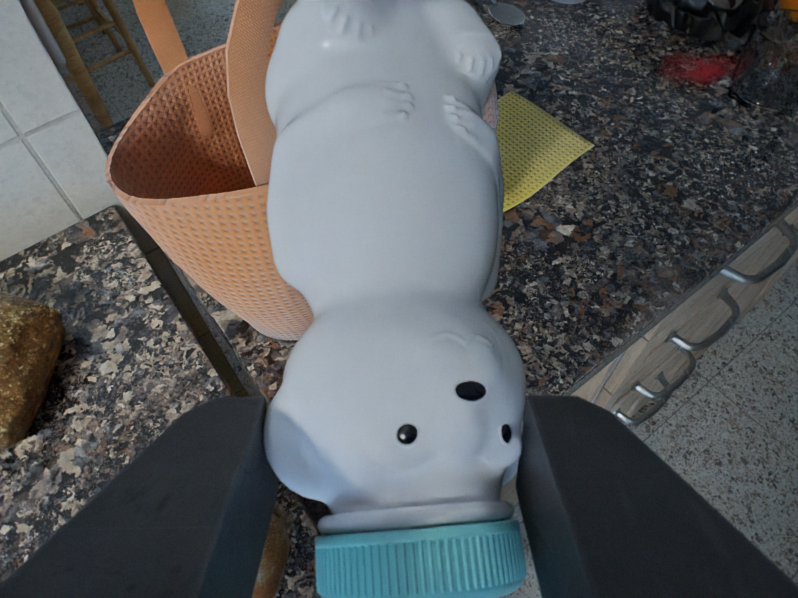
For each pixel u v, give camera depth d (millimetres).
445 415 100
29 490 433
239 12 238
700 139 611
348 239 117
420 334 104
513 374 112
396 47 133
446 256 119
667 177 580
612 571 76
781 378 1426
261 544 107
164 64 392
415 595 92
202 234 338
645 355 748
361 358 103
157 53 384
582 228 546
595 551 79
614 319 486
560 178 586
